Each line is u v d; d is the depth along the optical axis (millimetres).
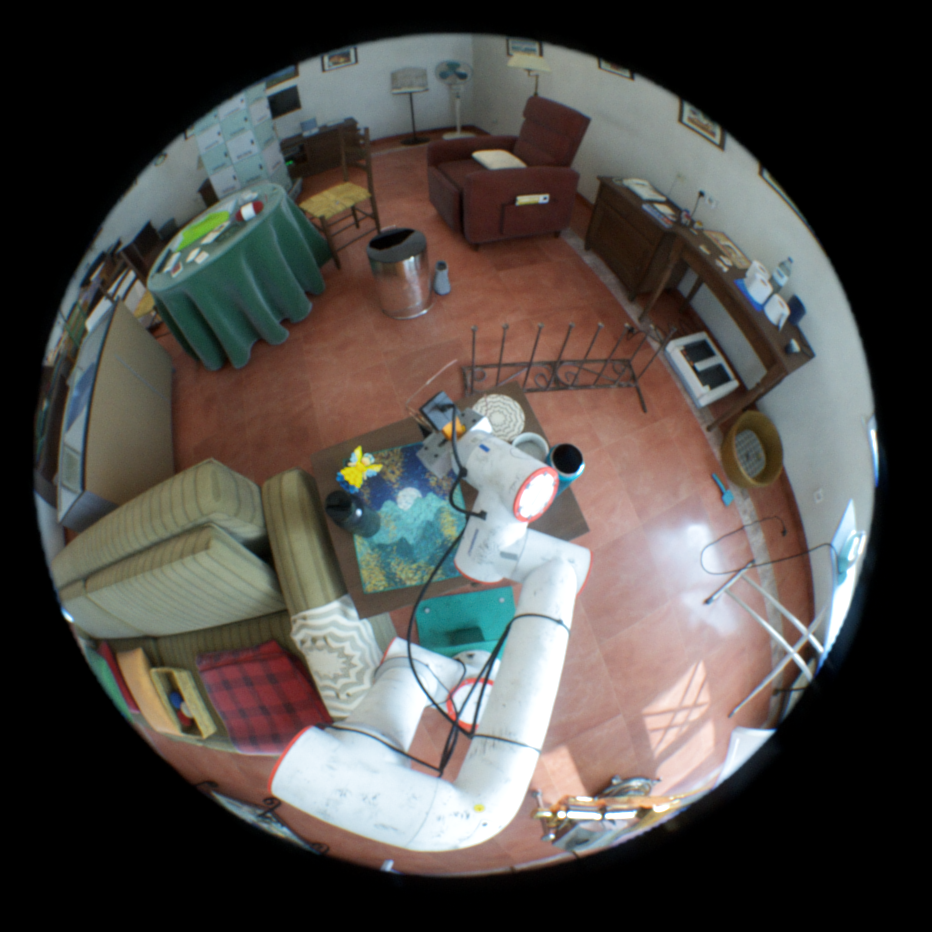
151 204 1915
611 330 1791
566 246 2053
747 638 1175
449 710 548
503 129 2560
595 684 1198
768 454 1478
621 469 1520
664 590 1321
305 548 828
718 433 1570
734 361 1624
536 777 1037
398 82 2069
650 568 1361
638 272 1664
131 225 1917
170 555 612
